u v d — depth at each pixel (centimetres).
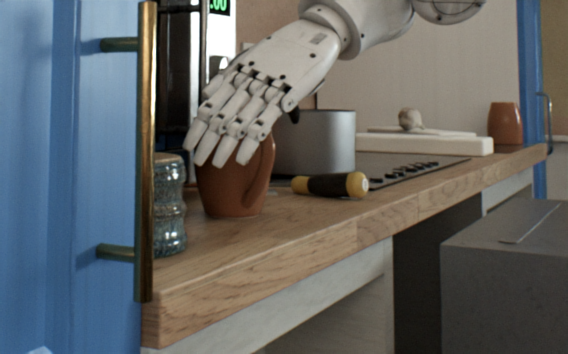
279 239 75.0
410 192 109.9
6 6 47.2
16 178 47.3
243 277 65.8
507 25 219.1
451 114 224.0
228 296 63.5
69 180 50.3
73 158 50.7
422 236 163.9
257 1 214.3
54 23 50.7
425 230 163.7
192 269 62.4
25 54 48.4
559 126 321.4
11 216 46.8
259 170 83.2
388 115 232.3
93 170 52.0
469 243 108.5
